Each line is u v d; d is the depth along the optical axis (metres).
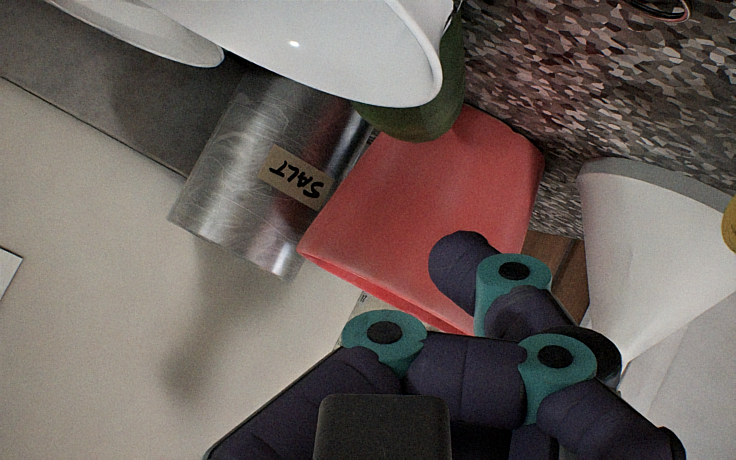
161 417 0.591
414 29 0.142
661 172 0.374
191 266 0.588
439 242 0.202
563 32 0.296
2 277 0.537
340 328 0.639
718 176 0.352
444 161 0.409
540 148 0.433
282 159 0.477
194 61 0.473
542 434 0.144
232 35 0.216
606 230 0.395
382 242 0.398
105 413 0.575
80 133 0.549
